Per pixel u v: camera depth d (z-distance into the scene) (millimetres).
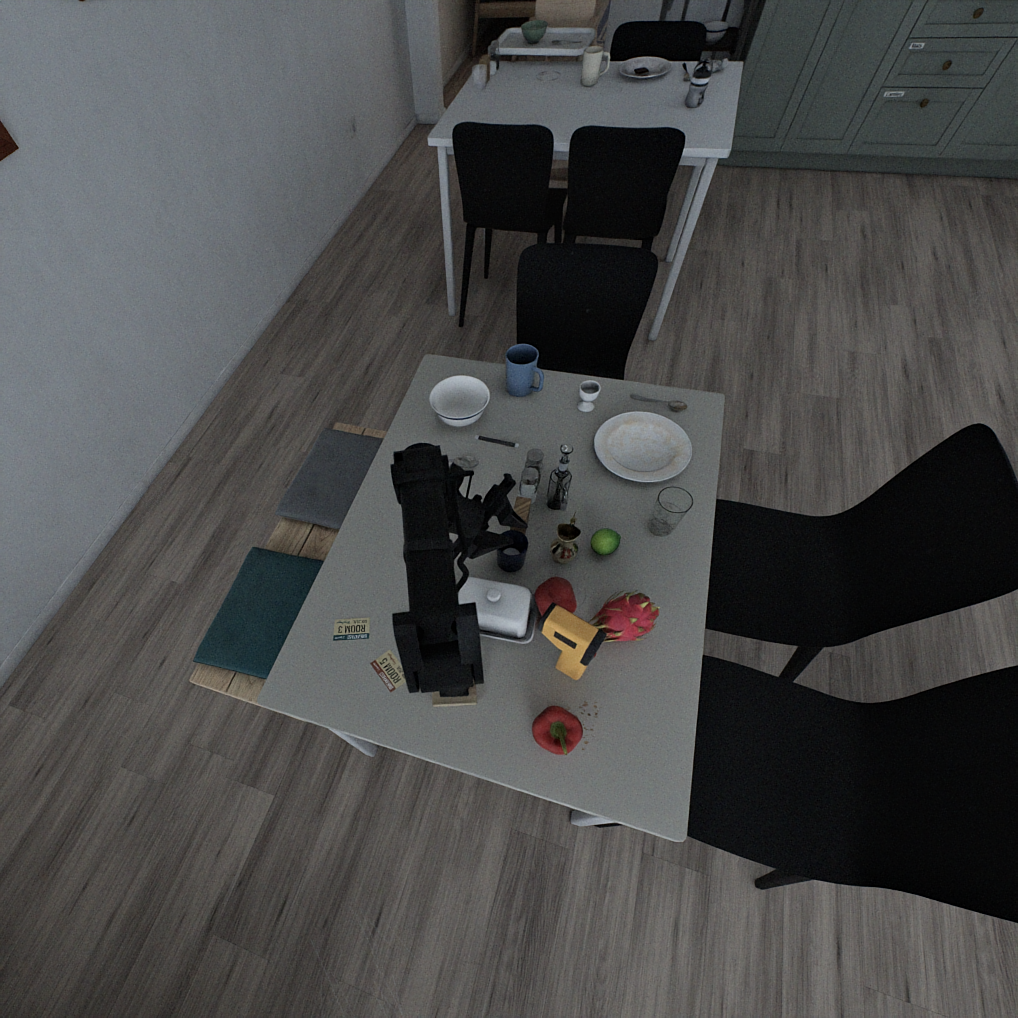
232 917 1400
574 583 960
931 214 2641
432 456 574
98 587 1980
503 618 867
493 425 1175
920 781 911
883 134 2702
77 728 1707
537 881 1376
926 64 2454
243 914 1401
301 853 1462
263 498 2122
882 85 2555
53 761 1660
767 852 985
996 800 786
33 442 1714
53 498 1828
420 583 485
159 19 1765
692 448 1090
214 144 2108
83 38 1559
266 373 2512
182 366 2235
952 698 893
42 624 1896
